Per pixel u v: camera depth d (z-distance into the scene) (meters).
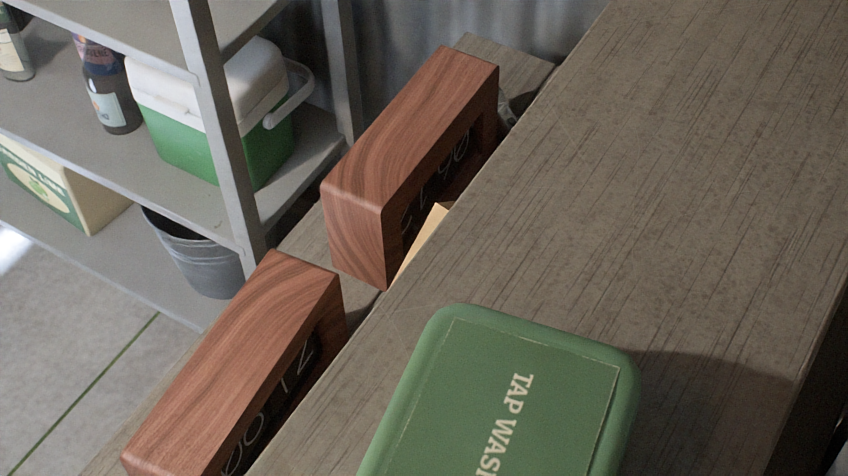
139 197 1.858
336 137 1.929
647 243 0.436
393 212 1.142
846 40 0.509
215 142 1.569
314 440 0.384
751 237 0.435
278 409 1.072
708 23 0.522
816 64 0.500
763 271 0.424
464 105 1.204
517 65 1.475
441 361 0.369
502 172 0.464
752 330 0.406
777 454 0.728
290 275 1.059
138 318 2.320
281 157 1.872
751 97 0.487
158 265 2.263
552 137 0.476
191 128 1.752
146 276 2.246
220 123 1.527
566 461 0.343
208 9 1.393
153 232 2.323
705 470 0.370
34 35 2.150
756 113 0.481
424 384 0.363
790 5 0.528
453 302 0.421
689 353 0.401
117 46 1.524
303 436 0.385
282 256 1.075
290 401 1.137
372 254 1.181
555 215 0.447
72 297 2.364
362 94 1.954
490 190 0.458
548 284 0.424
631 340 0.406
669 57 0.507
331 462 0.378
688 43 0.513
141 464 0.934
